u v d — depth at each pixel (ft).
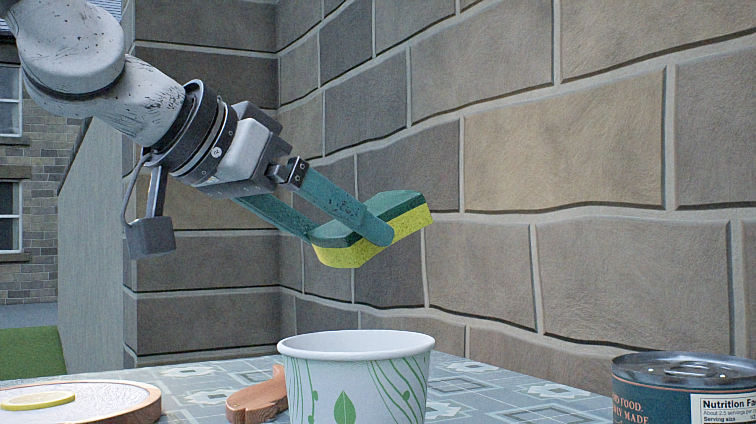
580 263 2.658
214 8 5.843
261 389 2.290
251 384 2.590
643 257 2.382
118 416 1.922
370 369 1.060
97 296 9.385
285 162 5.820
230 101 5.866
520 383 2.513
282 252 5.894
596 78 2.581
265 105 5.994
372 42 4.306
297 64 5.548
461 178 3.404
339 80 4.777
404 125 3.932
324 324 5.033
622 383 1.029
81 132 12.551
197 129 1.506
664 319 2.302
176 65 5.689
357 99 4.509
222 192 1.719
